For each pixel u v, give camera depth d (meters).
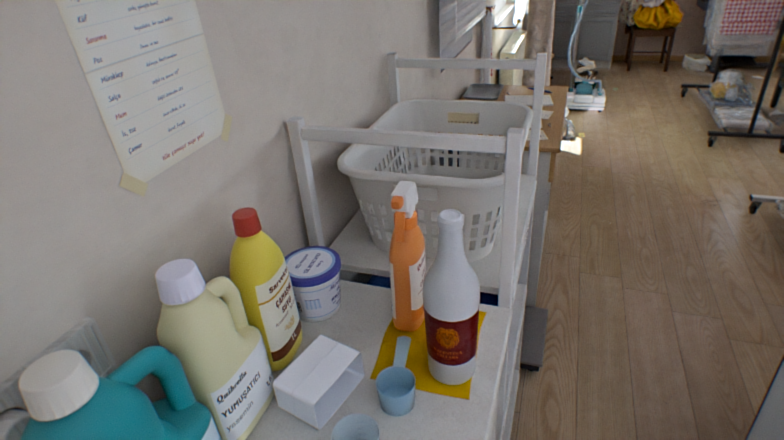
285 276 0.763
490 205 0.959
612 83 5.114
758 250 2.449
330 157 1.142
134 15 0.594
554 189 3.163
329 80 1.096
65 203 0.537
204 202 0.749
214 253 0.784
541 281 2.356
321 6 1.026
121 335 0.628
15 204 0.487
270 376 0.727
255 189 0.872
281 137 0.934
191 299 0.566
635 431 1.634
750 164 3.277
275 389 0.704
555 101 2.219
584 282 2.327
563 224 2.788
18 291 0.499
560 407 1.735
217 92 0.749
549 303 2.215
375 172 0.965
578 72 4.883
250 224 0.691
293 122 0.912
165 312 0.572
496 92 2.392
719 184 3.067
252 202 0.867
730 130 3.805
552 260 2.497
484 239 1.121
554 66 5.837
